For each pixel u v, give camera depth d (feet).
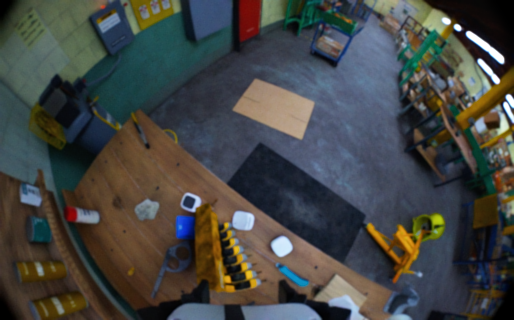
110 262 1.482
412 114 7.252
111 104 4.004
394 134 6.378
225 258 1.533
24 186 0.584
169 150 2.257
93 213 1.644
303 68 7.449
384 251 4.315
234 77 6.845
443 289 2.824
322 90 6.916
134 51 3.556
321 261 1.792
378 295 1.505
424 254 4.059
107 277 1.207
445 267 3.471
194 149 5.447
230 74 6.916
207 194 2.063
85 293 0.571
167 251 1.690
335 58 7.431
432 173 5.729
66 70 1.911
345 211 4.900
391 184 5.360
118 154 2.173
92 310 0.529
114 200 1.895
